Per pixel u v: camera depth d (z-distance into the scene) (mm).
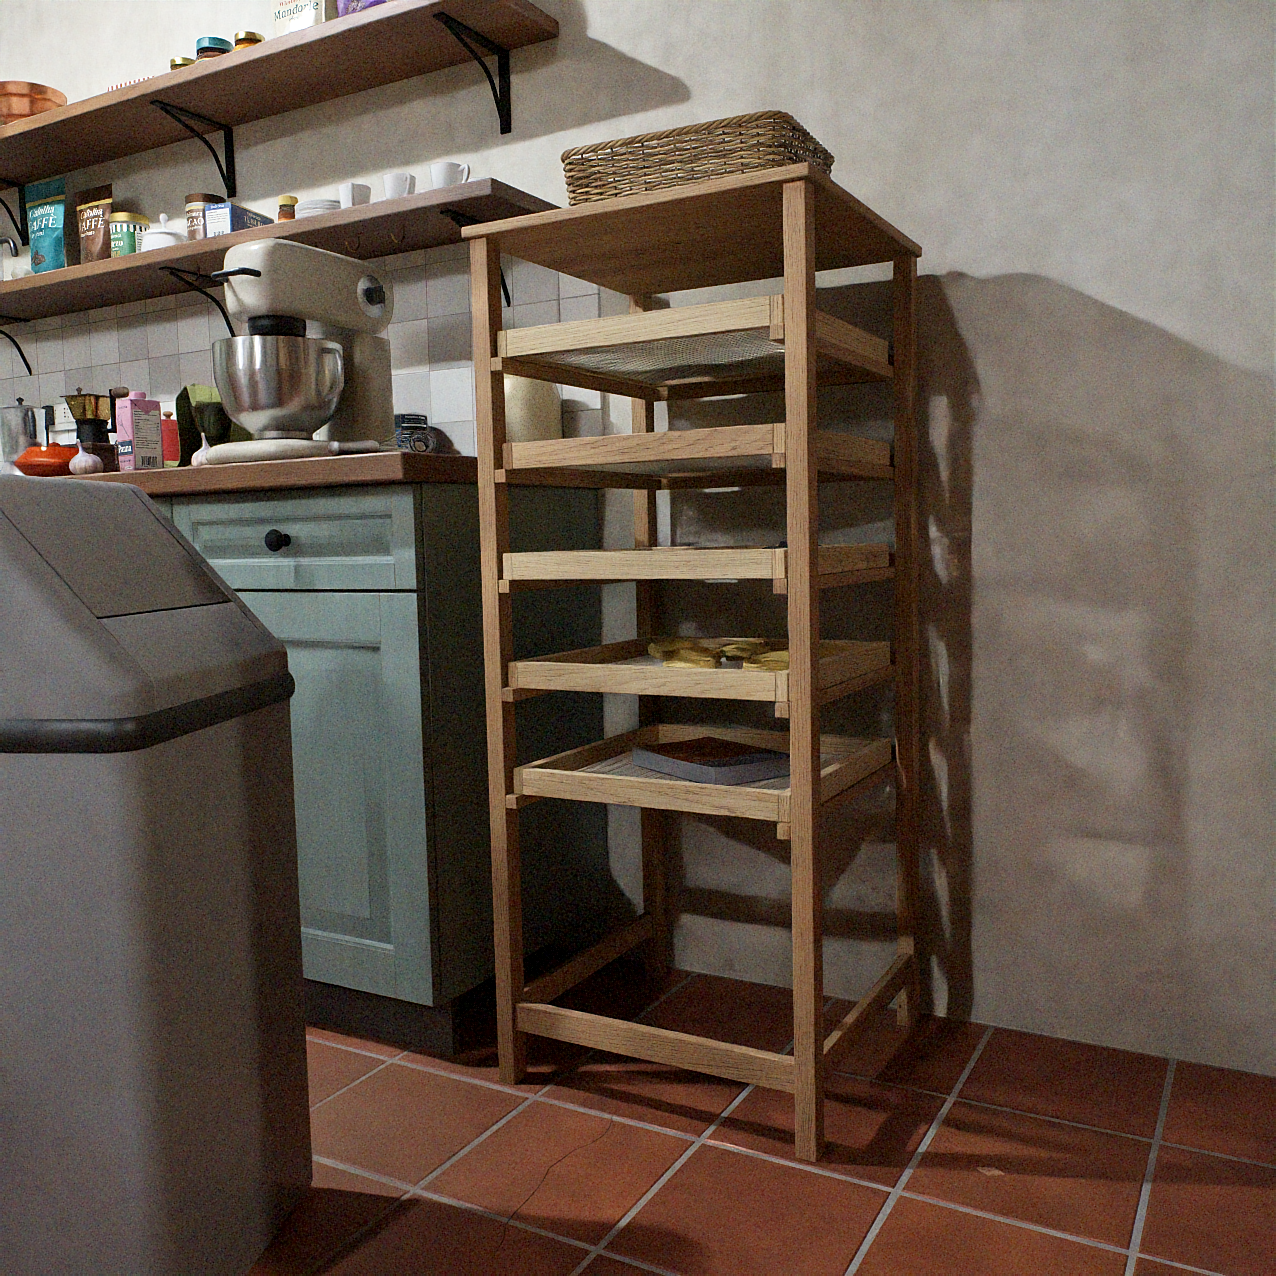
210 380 2515
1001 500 1735
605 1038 1568
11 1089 1049
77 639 1010
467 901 1760
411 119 2209
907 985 1804
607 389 1797
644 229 1533
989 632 1760
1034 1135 1478
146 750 1029
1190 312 1591
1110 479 1658
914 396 1735
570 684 1554
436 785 1690
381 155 2251
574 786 1569
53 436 2793
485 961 1803
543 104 2064
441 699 1696
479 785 1781
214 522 1840
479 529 1768
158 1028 1044
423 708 1664
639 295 1931
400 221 2018
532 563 1563
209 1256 1129
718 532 1967
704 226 1525
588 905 2070
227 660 1189
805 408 1351
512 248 1617
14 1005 1041
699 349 1573
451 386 2199
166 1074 1055
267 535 1737
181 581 1238
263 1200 1248
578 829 2036
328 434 1977
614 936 1907
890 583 1828
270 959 1273
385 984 1739
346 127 2288
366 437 1954
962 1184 1372
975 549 1760
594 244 1605
